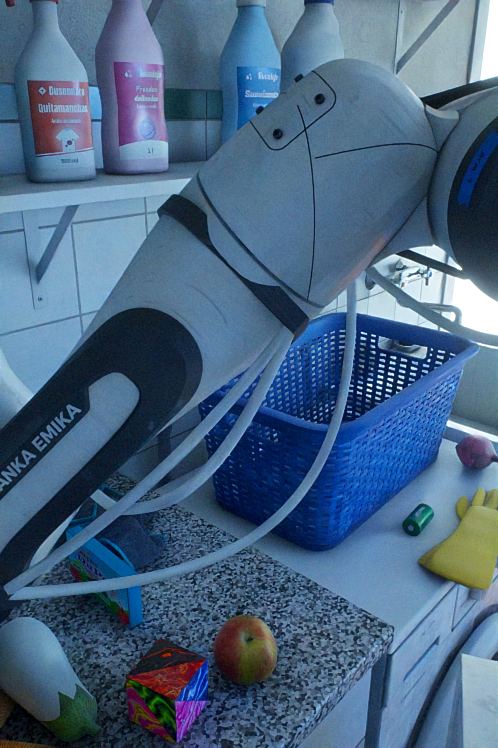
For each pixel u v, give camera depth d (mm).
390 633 825
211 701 725
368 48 1466
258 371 350
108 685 745
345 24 1385
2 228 933
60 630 824
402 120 317
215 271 342
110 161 904
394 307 1869
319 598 879
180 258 345
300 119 323
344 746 861
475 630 1151
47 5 757
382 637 814
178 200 354
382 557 1039
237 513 1138
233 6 1146
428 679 1049
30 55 761
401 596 955
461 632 1122
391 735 981
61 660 708
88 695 680
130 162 905
